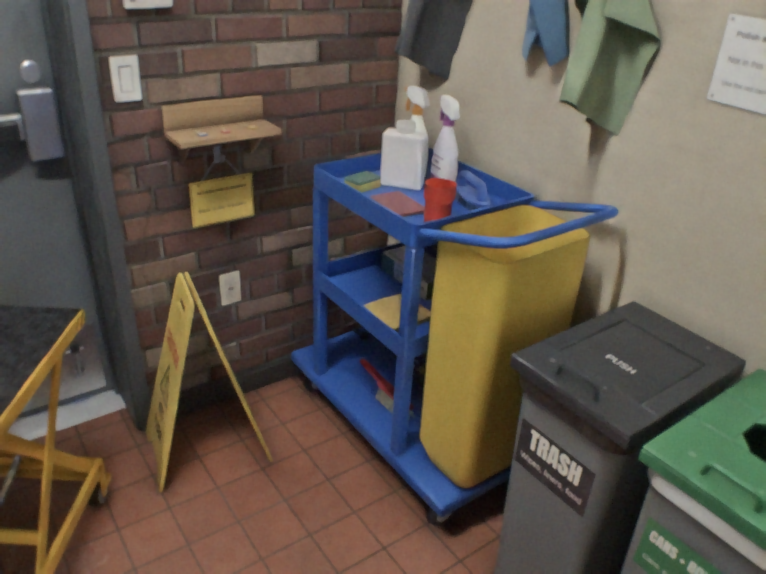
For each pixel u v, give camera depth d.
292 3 1.796
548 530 1.405
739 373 1.344
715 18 1.238
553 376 1.259
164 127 1.726
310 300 2.336
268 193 2.029
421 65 1.896
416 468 1.822
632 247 1.541
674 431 1.131
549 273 1.469
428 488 1.758
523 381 1.325
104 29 1.542
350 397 2.084
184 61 1.691
